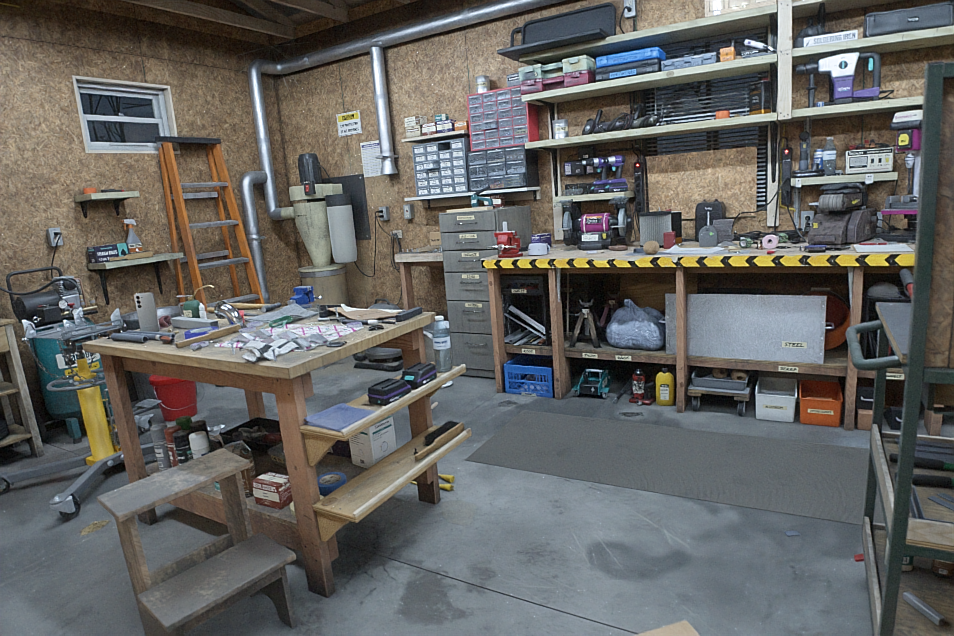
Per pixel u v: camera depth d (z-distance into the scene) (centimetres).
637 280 380.1
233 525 181.5
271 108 501.7
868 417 265.3
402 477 186.7
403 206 458.4
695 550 191.7
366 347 189.3
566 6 365.8
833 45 277.2
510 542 205.8
